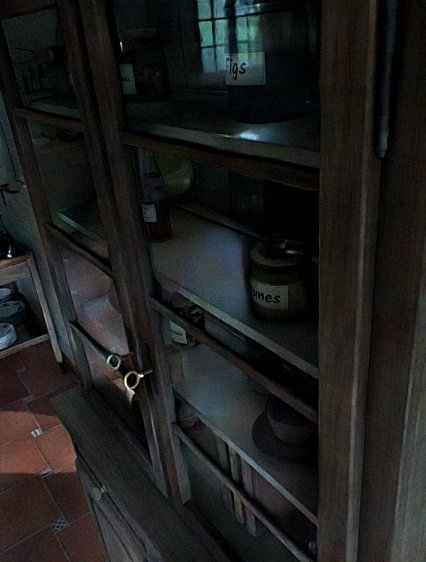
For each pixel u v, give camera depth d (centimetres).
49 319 295.1
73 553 203.1
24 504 226.9
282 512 106.5
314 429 82.9
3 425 275.1
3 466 248.4
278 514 105.8
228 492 107.0
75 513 220.0
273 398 87.7
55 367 319.3
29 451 255.9
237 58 61.4
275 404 88.4
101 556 200.9
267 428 89.8
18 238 312.8
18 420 277.6
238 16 59.8
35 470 244.3
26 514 222.0
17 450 257.3
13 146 248.5
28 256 267.0
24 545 208.4
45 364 323.2
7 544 209.5
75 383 302.6
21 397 295.3
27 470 244.7
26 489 234.4
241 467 97.6
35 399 292.5
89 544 206.1
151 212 98.4
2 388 304.8
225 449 100.9
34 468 245.5
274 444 86.3
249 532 104.8
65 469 243.0
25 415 280.8
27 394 297.3
